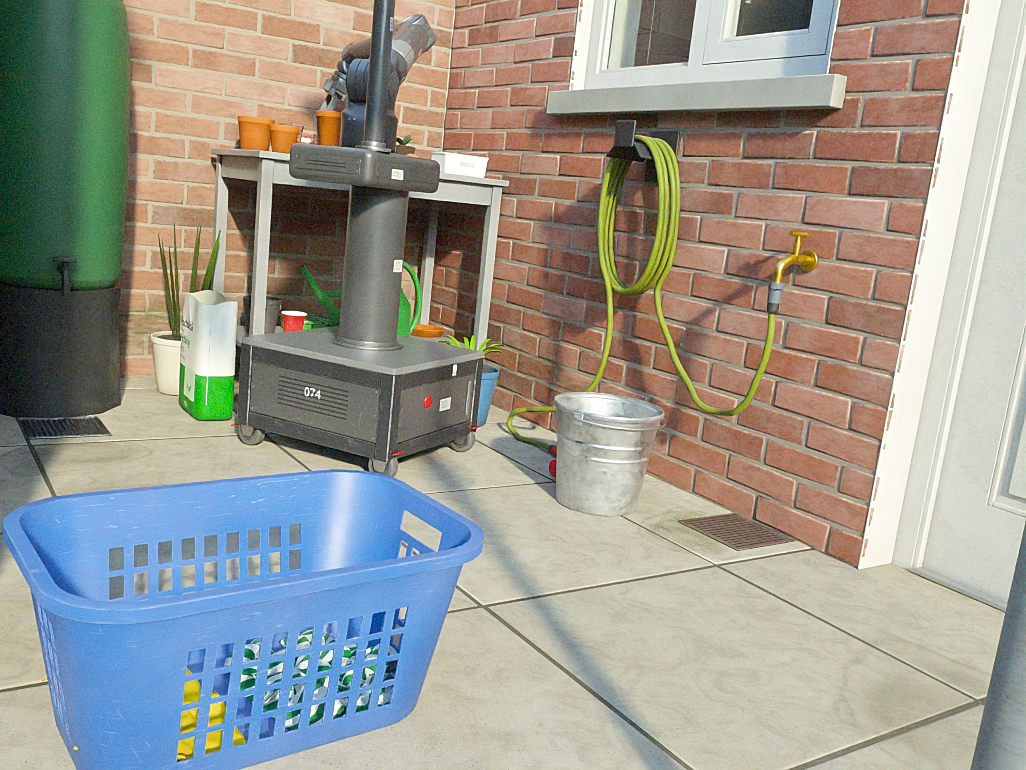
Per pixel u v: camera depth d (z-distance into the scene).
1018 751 0.714
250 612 1.094
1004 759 0.719
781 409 2.309
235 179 3.270
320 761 1.210
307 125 3.367
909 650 1.734
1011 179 1.971
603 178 2.678
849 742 1.395
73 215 2.549
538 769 1.244
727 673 1.569
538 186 3.149
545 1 3.097
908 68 2.007
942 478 2.111
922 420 2.121
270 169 2.792
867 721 1.462
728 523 2.340
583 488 2.295
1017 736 0.713
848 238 2.137
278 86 3.284
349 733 1.262
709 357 2.506
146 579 1.682
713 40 2.545
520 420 3.223
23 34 2.415
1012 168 1.969
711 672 1.566
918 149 1.990
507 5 3.280
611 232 2.763
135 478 2.212
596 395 2.492
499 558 1.962
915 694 1.568
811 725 1.432
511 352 3.295
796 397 2.266
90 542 1.305
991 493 2.021
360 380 2.353
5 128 2.457
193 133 3.163
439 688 1.420
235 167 3.012
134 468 2.283
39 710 1.256
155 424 2.685
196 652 1.408
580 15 2.952
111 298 2.732
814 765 1.328
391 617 1.230
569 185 3.005
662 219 2.496
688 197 2.560
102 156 2.577
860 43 2.103
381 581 1.197
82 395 2.678
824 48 2.247
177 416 2.796
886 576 2.107
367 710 1.267
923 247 1.995
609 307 2.675
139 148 3.080
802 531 2.258
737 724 1.411
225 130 3.218
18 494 2.028
